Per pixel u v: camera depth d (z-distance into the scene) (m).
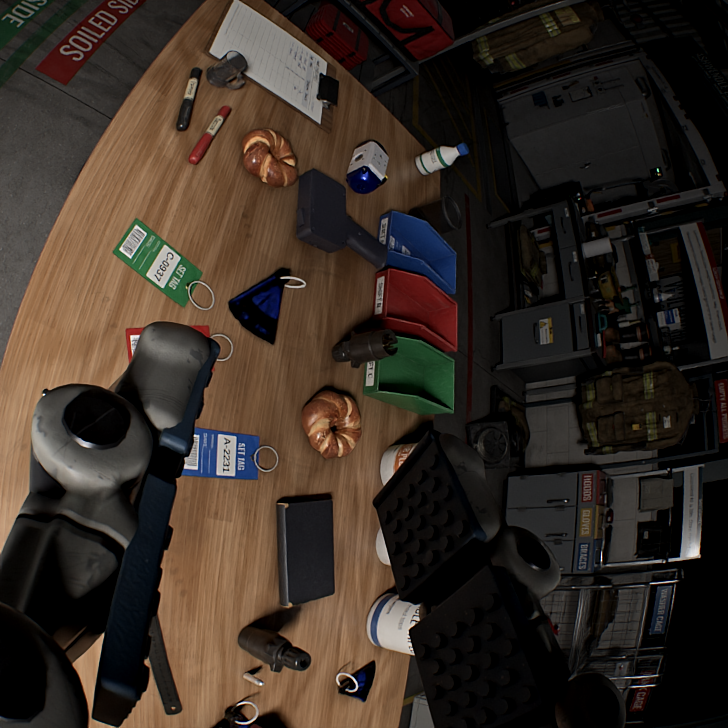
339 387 0.750
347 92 0.930
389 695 0.703
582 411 2.866
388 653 0.724
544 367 3.288
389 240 0.872
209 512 0.527
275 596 0.572
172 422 0.052
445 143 3.545
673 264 4.148
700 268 2.979
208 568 0.505
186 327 0.071
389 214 0.910
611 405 2.727
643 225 3.576
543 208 3.493
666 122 4.737
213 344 0.074
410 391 0.900
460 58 4.710
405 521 0.084
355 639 0.669
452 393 0.889
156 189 0.537
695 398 2.345
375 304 0.853
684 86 3.438
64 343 0.421
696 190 3.246
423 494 0.082
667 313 3.009
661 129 5.071
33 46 1.018
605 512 2.835
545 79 5.022
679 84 3.493
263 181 0.685
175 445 0.051
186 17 1.611
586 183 5.667
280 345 0.668
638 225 3.615
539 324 3.190
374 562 0.742
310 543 0.617
